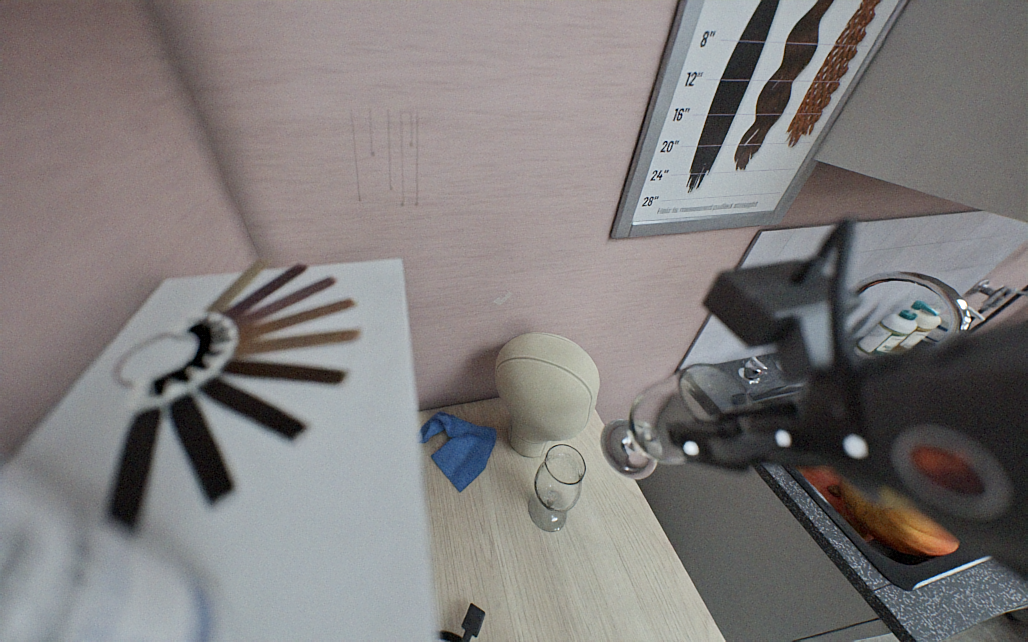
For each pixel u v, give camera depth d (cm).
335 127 40.9
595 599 53.2
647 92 46.8
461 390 78.4
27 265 18.9
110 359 22.0
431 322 63.6
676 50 43.2
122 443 17.2
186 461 17.0
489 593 53.4
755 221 64.8
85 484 16.1
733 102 49.9
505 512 62.5
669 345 86.6
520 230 55.7
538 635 49.8
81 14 24.2
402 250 53.1
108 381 20.7
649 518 62.4
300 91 38.1
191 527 14.8
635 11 40.7
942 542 59.9
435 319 63.3
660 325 80.5
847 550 61.1
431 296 59.8
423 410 79.8
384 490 16.3
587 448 72.7
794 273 22.0
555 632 50.1
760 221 65.1
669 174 55.0
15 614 5.9
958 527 11.2
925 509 11.8
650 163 52.2
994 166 41.0
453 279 58.7
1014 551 10.3
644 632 50.4
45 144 20.6
